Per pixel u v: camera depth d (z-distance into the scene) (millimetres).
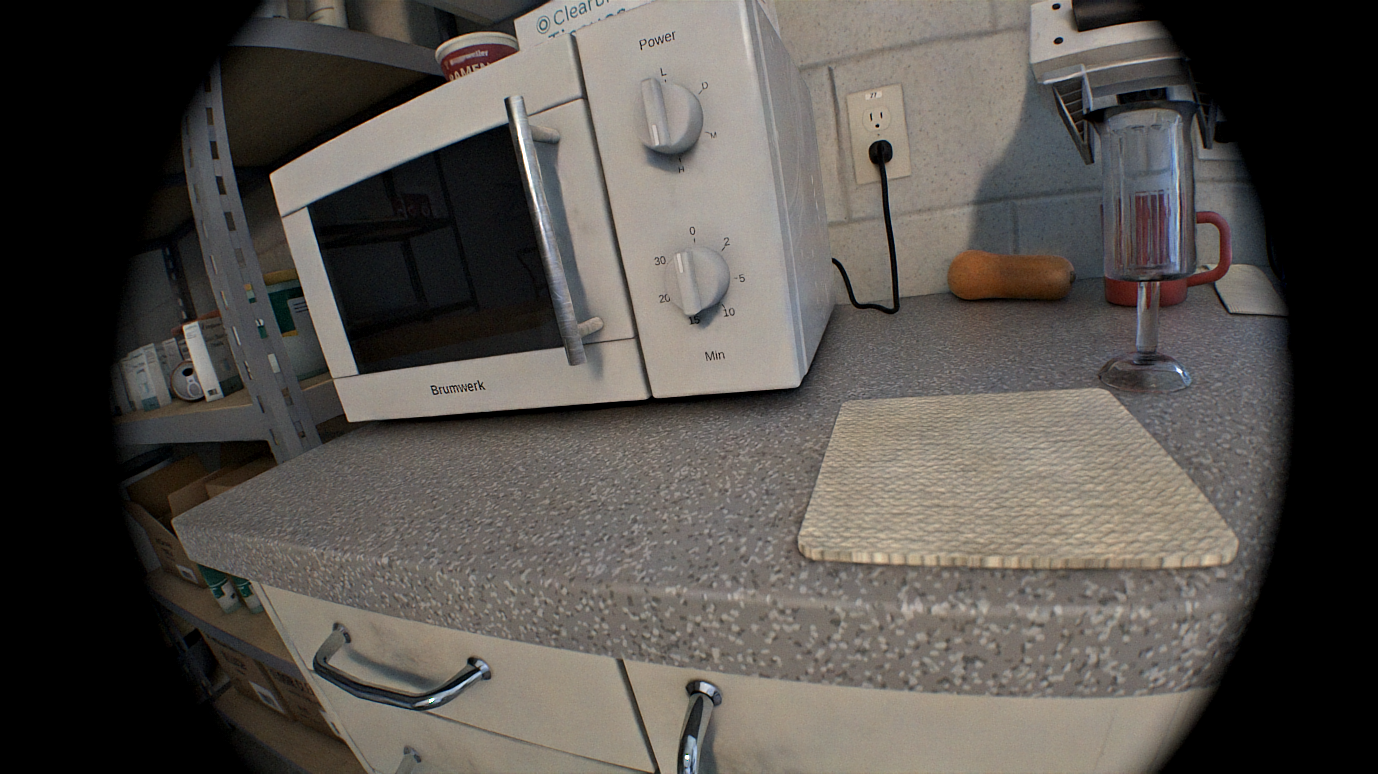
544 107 331
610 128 322
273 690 1094
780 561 194
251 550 303
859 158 641
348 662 394
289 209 433
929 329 490
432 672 347
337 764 1002
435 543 255
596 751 313
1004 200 608
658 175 324
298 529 300
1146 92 333
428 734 390
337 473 395
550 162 342
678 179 321
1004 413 269
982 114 583
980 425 261
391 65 642
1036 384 310
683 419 370
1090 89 299
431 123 359
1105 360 326
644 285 352
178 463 1206
